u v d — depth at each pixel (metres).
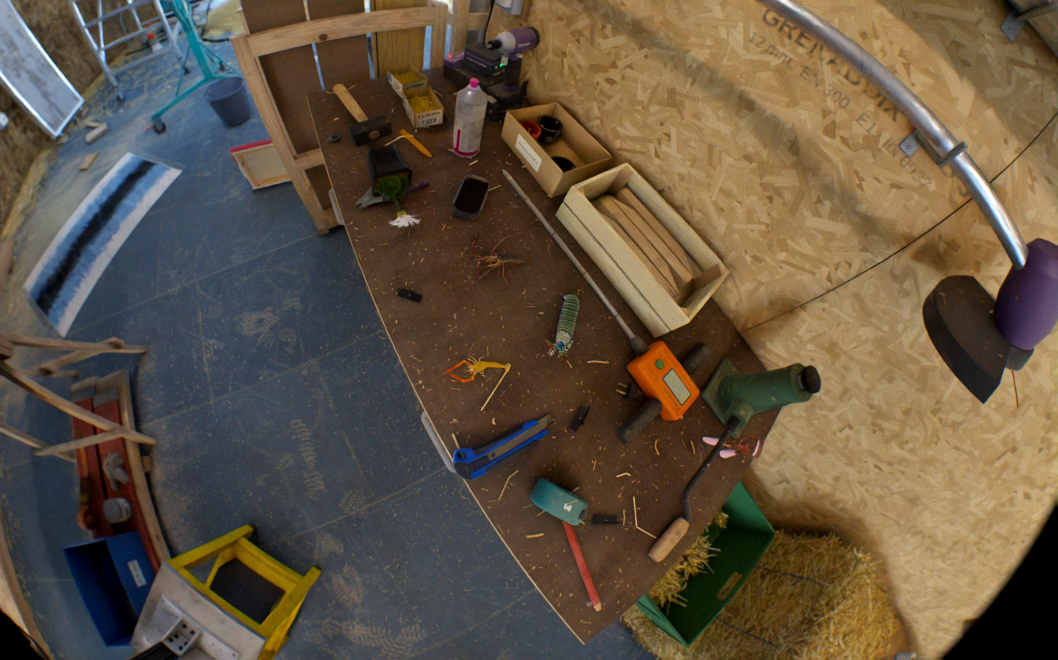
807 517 0.389
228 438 0.789
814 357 0.400
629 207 0.634
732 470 0.369
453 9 0.971
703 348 0.480
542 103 0.880
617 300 0.554
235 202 1.397
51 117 1.178
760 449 0.313
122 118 1.617
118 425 0.542
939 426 0.161
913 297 0.232
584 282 0.567
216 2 3.316
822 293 0.376
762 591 0.303
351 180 0.624
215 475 0.692
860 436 0.303
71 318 0.775
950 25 0.111
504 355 0.464
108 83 1.869
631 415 0.426
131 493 0.470
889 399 0.260
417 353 0.444
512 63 0.723
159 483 0.586
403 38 0.914
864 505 0.259
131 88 1.856
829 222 0.347
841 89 0.276
